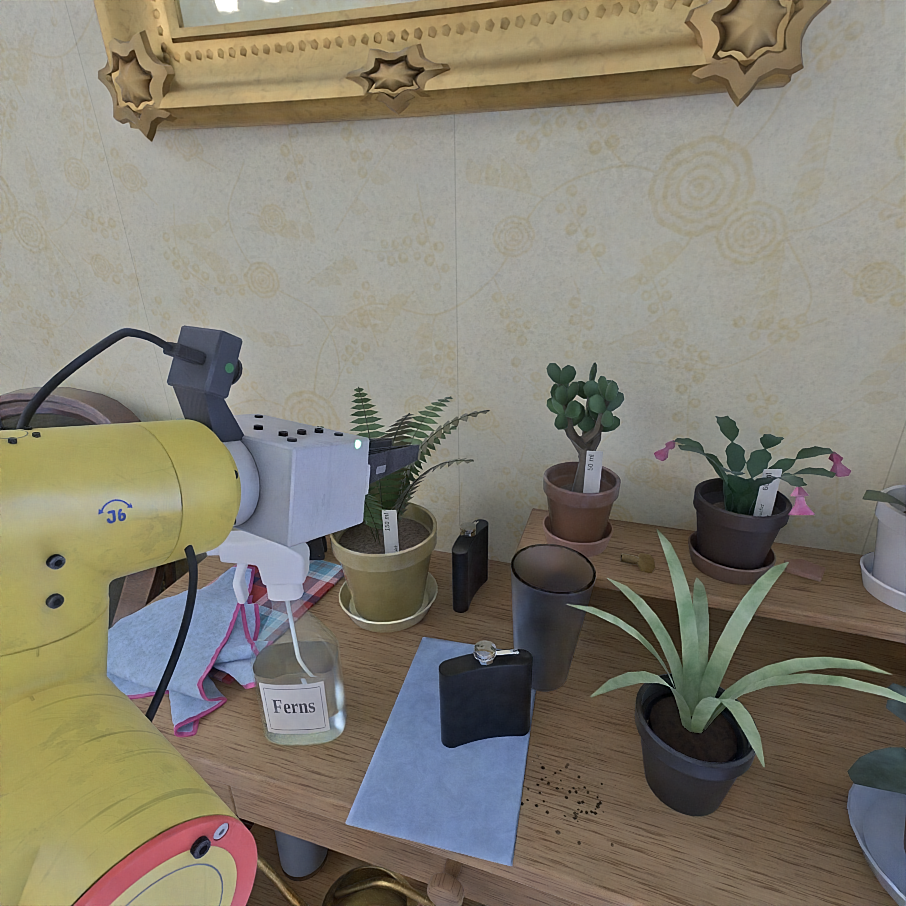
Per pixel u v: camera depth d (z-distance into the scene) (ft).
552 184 2.194
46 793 0.665
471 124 2.201
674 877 1.548
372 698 2.099
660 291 2.223
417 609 2.499
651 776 1.729
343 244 2.551
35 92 2.734
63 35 2.581
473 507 2.887
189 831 0.640
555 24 1.926
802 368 2.178
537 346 2.457
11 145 2.892
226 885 0.707
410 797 1.746
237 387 3.054
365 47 2.130
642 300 2.255
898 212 1.916
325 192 2.484
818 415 2.225
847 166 1.909
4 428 0.870
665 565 2.212
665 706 1.766
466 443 2.754
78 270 3.073
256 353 2.929
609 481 2.317
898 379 2.100
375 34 2.095
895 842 1.619
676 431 2.416
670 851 1.607
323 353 2.805
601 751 1.886
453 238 2.389
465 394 2.653
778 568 1.779
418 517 2.591
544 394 2.533
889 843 1.616
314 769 1.847
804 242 2.023
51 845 0.616
